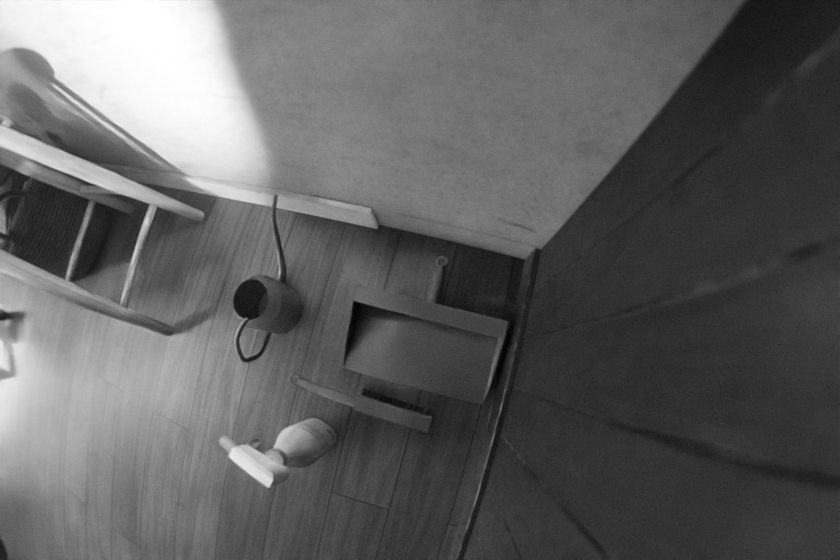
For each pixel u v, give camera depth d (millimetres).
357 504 642
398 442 671
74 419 668
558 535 247
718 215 162
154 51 296
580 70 247
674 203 215
